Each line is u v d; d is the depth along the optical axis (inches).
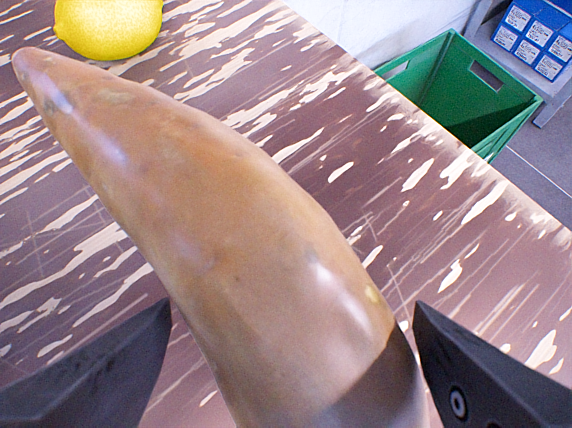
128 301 8.04
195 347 7.70
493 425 3.19
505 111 41.19
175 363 7.54
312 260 4.06
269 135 10.11
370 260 8.69
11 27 11.52
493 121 43.06
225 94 10.67
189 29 11.77
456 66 43.20
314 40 11.80
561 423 2.64
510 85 39.18
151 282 8.24
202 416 7.15
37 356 7.47
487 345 3.70
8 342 7.55
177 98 10.53
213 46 11.49
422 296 8.38
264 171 4.46
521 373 3.24
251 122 10.27
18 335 7.62
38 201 8.96
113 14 9.41
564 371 7.80
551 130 54.31
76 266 8.31
